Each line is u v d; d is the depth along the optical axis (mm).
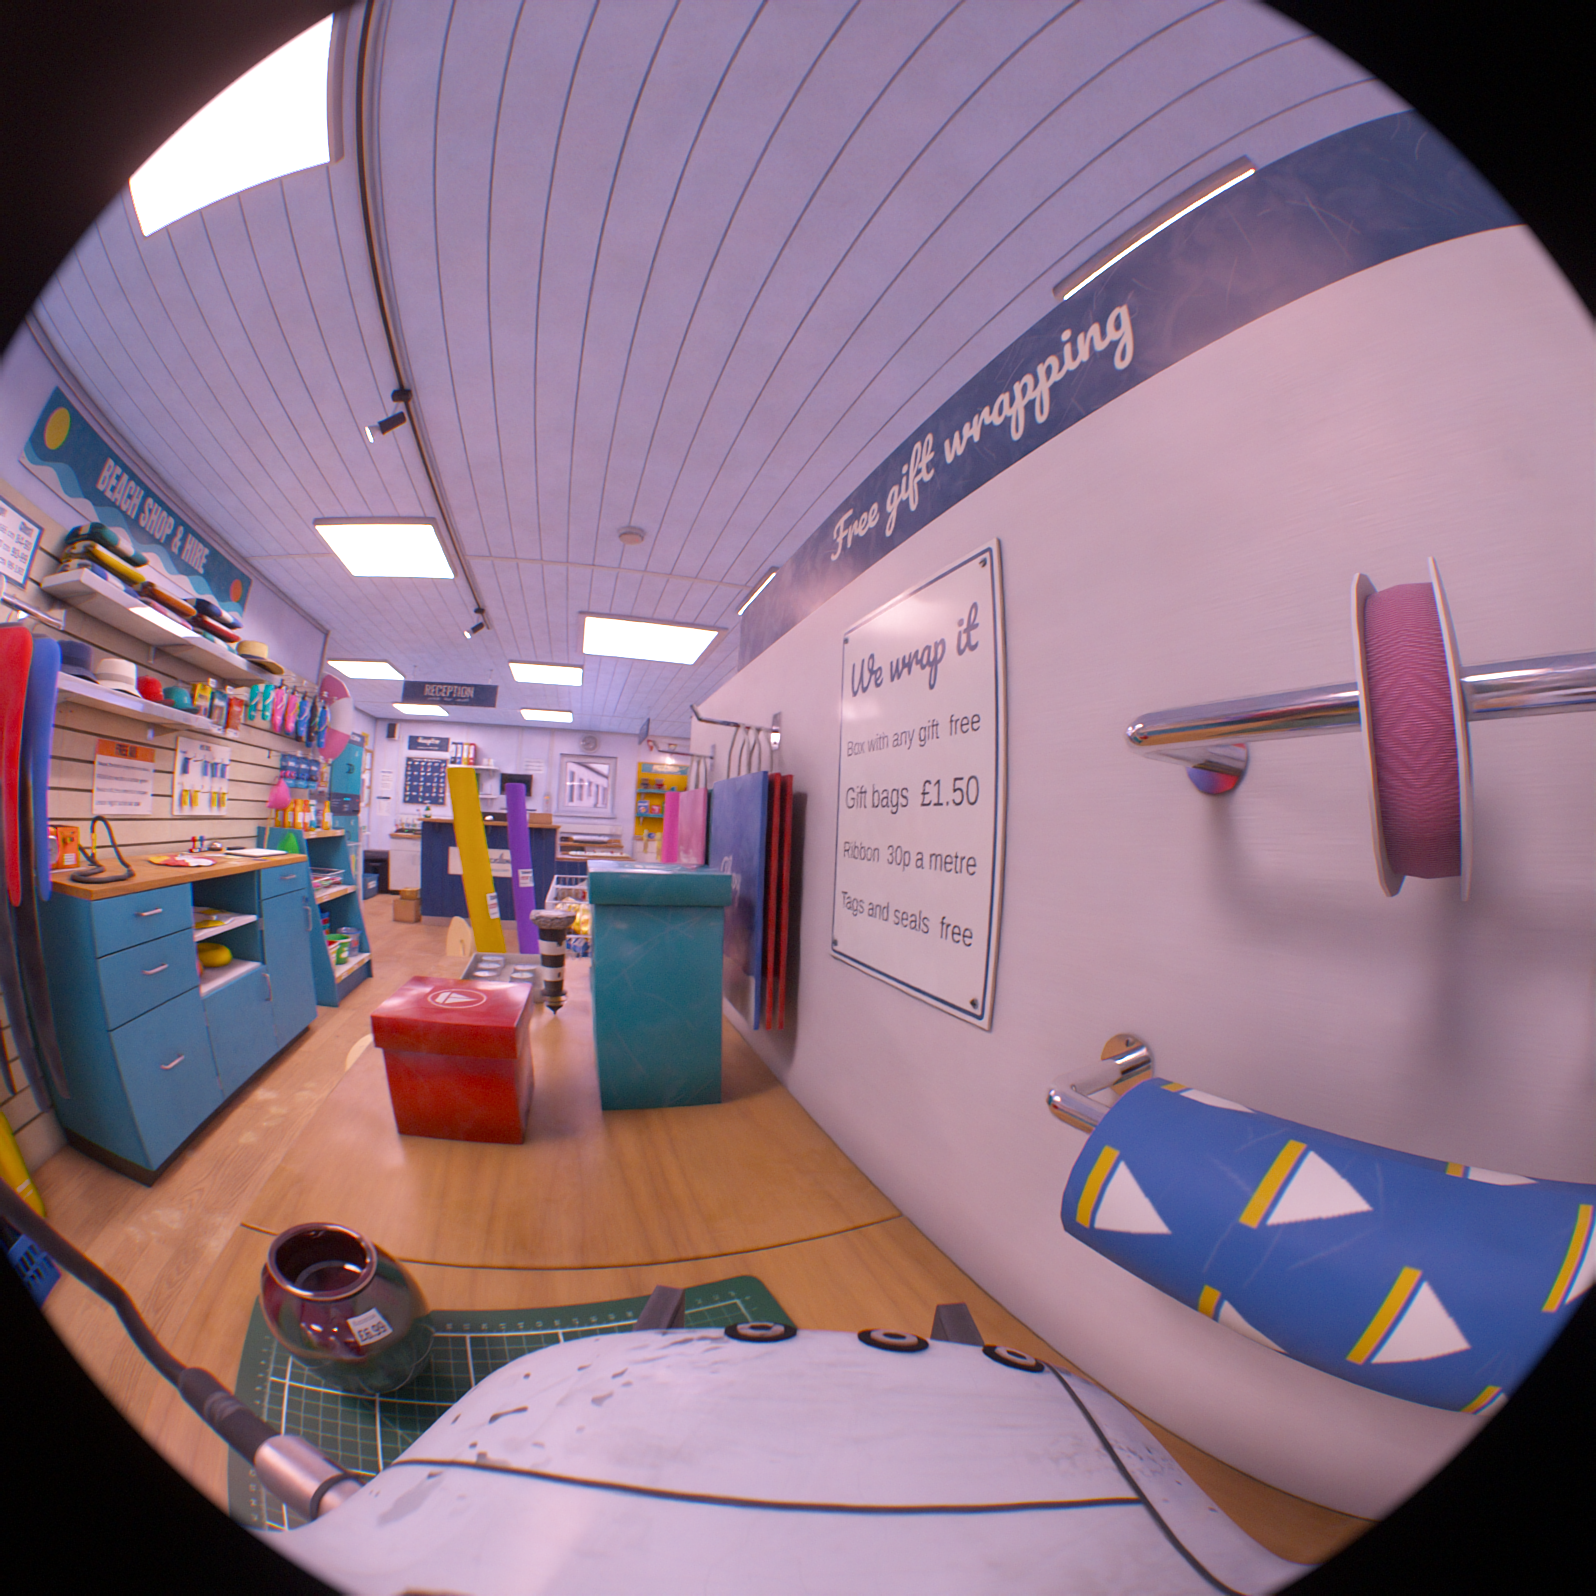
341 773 4527
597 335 1035
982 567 302
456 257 668
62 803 672
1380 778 66
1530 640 59
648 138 482
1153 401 184
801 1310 232
